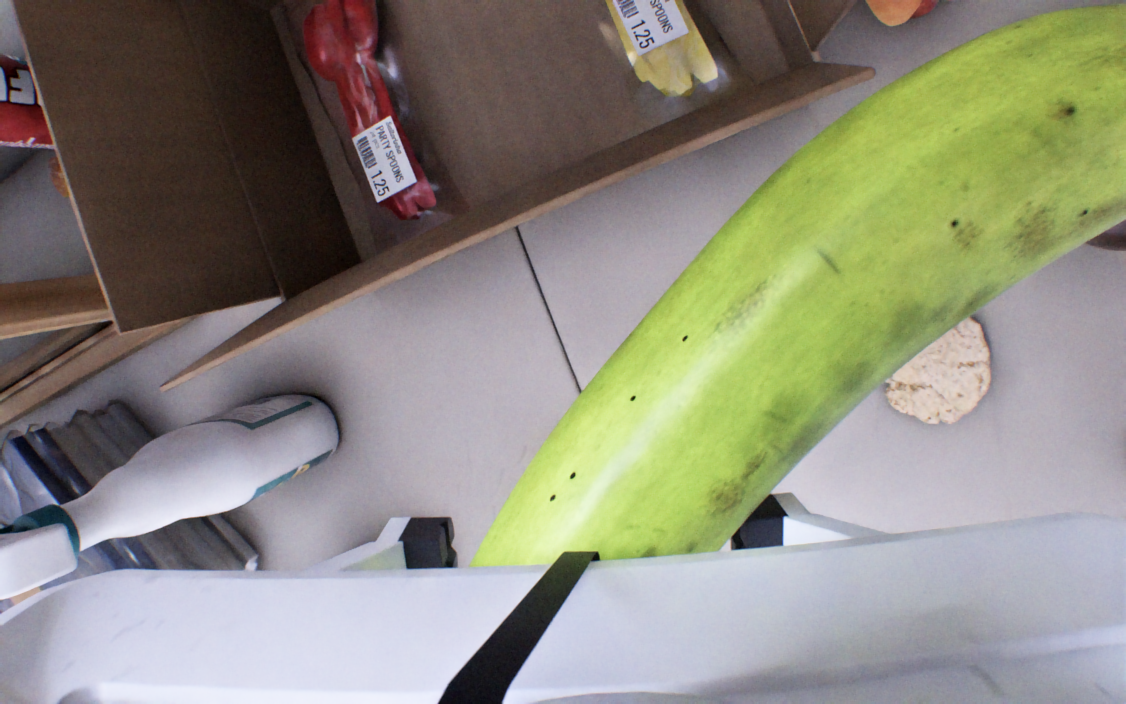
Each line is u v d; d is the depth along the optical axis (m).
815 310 0.124
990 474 0.393
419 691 0.084
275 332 0.269
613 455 0.136
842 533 0.134
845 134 0.127
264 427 0.448
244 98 0.417
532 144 0.437
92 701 0.086
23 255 0.600
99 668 0.089
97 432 0.548
